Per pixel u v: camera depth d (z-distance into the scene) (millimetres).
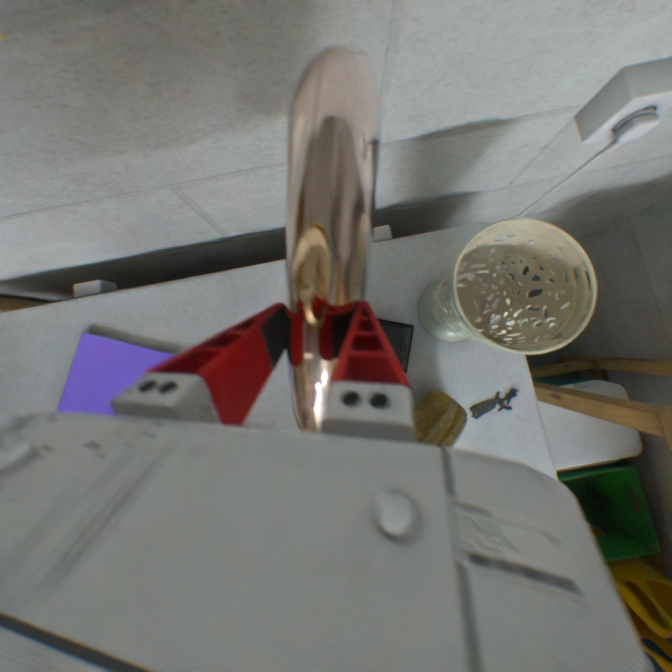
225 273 537
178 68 246
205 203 450
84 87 247
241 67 254
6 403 523
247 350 102
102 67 234
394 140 385
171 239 548
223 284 533
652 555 1045
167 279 766
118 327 532
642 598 986
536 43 283
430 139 396
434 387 497
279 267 533
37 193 363
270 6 214
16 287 640
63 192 369
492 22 255
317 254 89
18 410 521
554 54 298
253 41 235
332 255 99
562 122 411
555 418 963
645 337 985
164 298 535
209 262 700
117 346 517
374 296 520
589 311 290
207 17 214
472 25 254
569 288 317
